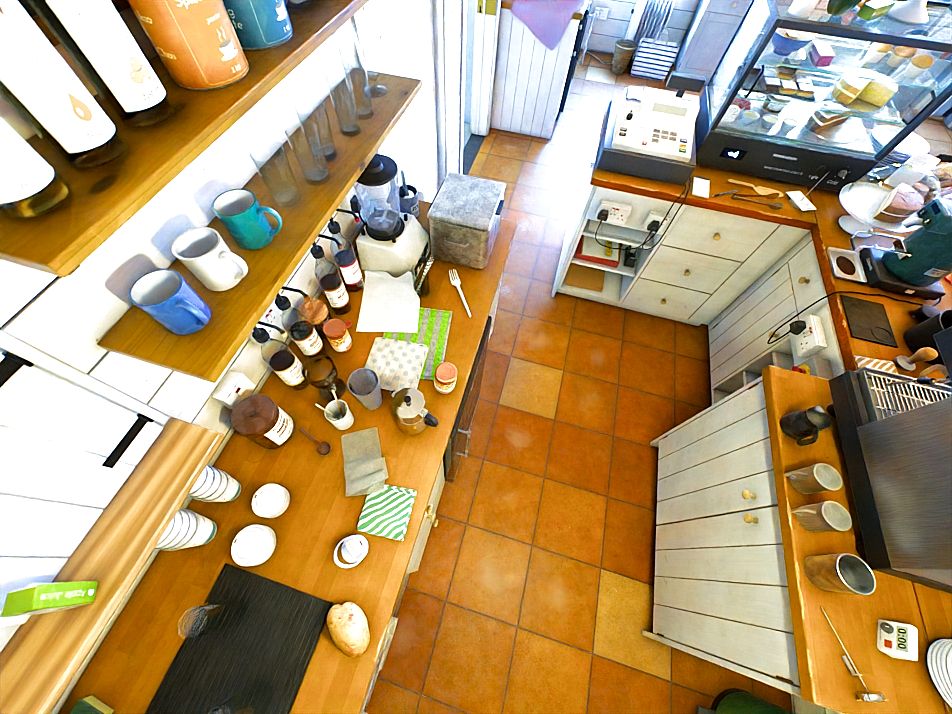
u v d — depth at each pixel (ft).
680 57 13.017
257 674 2.732
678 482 5.421
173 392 2.857
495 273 4.740
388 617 2.933
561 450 6.601
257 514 3.157
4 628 2.123
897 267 4.528
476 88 10.300
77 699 2.649
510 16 9.151
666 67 12.958
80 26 1.412
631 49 12.693
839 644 2.871
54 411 2.079
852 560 2.930
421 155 7.873
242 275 2.381
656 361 7.562
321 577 3.054
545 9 8.837
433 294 4.546
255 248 2.614
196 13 1.722
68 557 2.395
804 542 3.221
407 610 5.380
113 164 1.633
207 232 2.319
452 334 4.265
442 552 5.760
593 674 5.078
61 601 2.090
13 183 1.331
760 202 5.387
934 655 2.767
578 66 13.735
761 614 3.434
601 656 5.181
